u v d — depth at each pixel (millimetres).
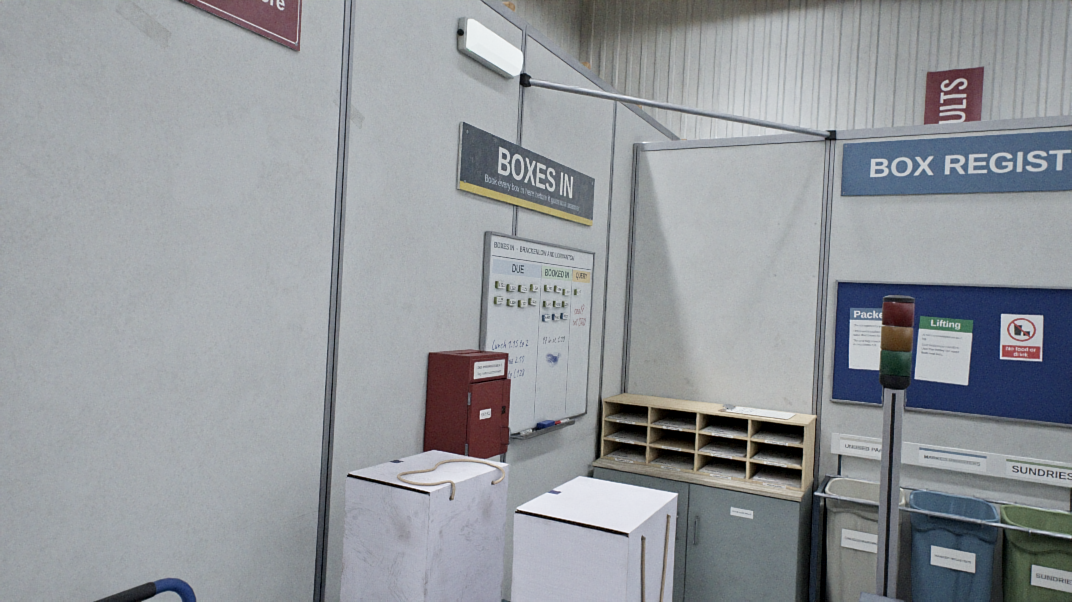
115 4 1474
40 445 1385
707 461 3721
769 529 3271
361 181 2132
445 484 1674
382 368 2254
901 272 3457
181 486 1653
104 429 1491
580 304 3517
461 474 1773
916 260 3429
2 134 1307
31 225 1354
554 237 3278
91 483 1473
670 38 14303
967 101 11845
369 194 2165
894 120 12387
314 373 1999
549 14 13895
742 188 3820
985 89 11782
